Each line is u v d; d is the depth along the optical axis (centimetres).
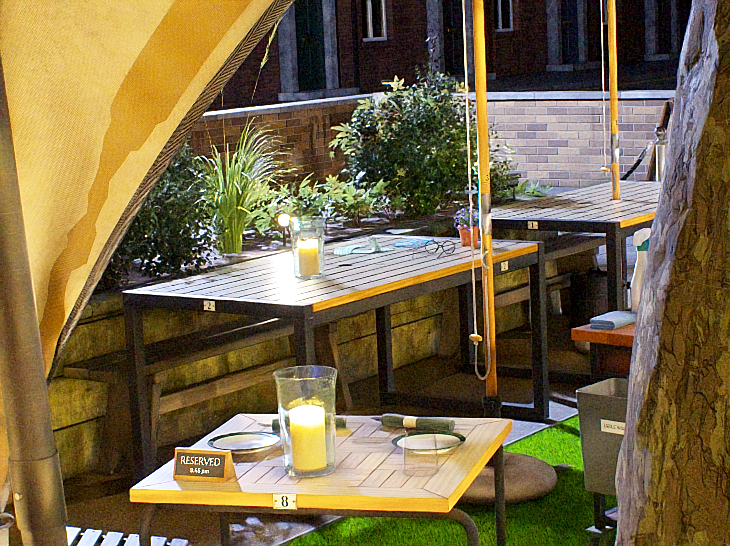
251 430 424.1
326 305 605.5
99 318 685.0
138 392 646.4
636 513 196.9
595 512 534.9
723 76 184.1
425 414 755.3
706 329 185.0
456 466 382.2
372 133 927.2
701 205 187.2
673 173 194.1
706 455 183.3
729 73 183.2
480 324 862.1
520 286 914.8
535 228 801.0
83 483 668.1
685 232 189.1
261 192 824.1
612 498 616.1
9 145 189.2
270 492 368.3
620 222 781.5
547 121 1646.9
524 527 587.3
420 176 908.2
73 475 677.6
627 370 524.3
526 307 954.4
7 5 207.8
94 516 622.8
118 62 211.1
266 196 843.8
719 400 182.7
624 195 882.1
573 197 885.0
